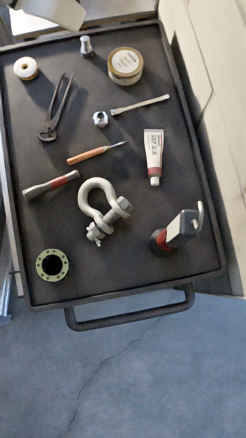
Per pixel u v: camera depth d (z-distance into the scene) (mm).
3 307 1655
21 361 1747
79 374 1736
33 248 845
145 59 922
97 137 887
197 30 766
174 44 968
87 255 841
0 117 884
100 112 861
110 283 831
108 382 1729
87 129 890
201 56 785
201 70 806
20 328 1773
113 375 1734
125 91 907
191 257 839
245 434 1678
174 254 840
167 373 1734
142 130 889
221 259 825
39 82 913
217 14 640
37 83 912
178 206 858
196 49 804
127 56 870
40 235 849
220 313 1779
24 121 895
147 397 1715
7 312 1786
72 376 1734
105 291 828
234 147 717
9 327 1774
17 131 891
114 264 838
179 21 875
